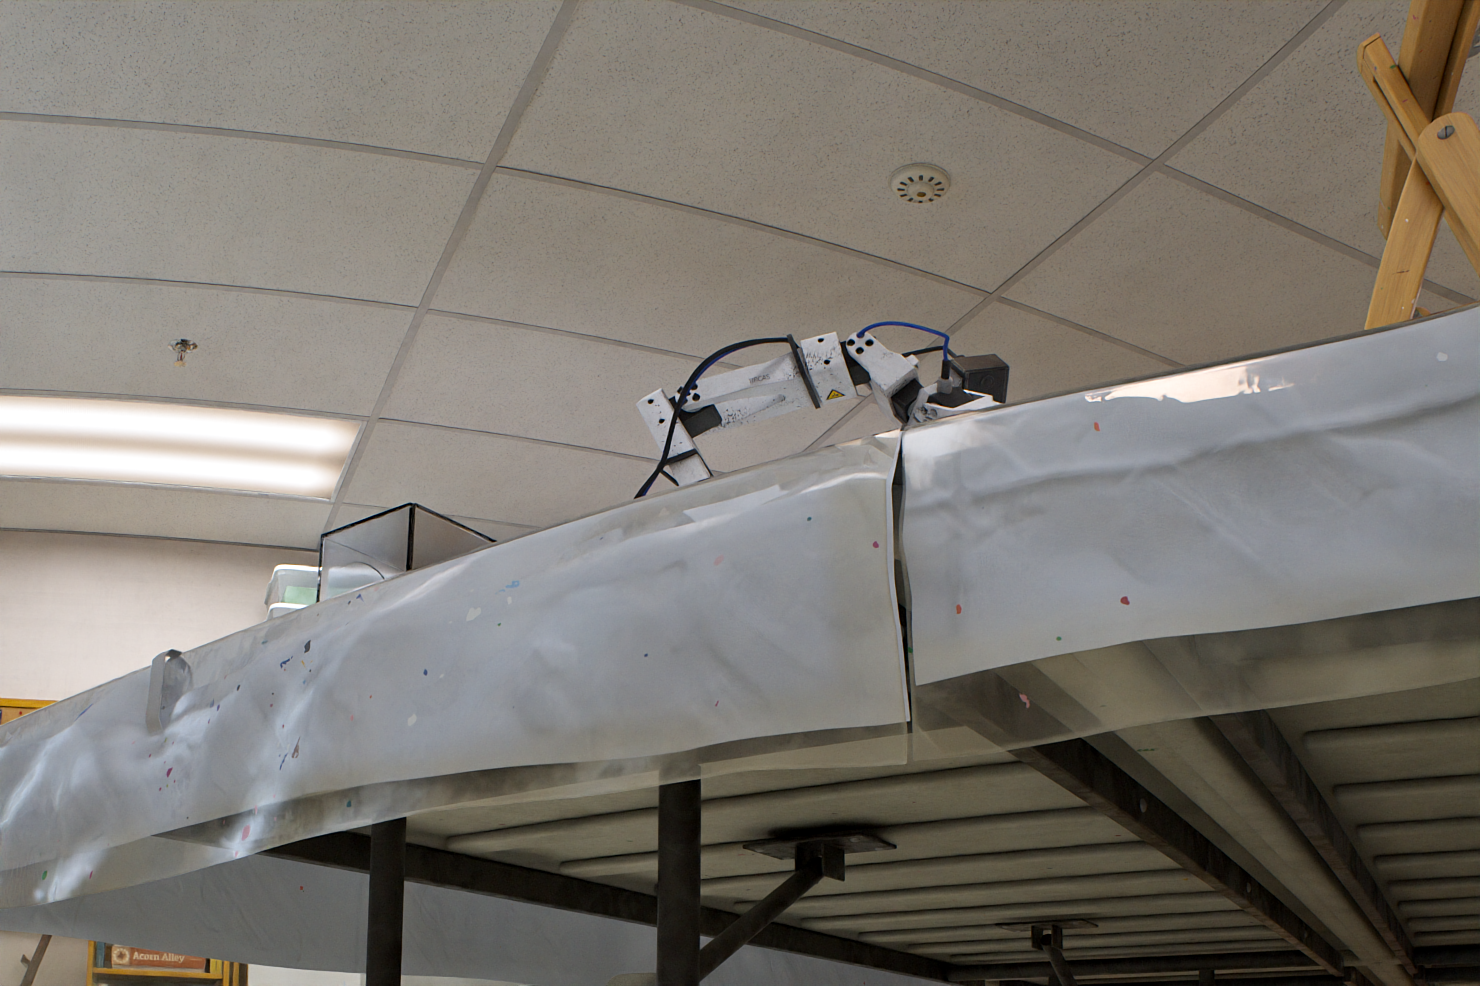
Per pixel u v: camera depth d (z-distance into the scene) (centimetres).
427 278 287.8
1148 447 41.2
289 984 415.4
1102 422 42.5
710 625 51.7
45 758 87.2
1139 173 222.0
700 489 54.6
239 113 222.7
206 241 268.6
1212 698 59.5
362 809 98.2
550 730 57.1
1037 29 188.4
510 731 58.4
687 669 52.6
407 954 137.3
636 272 282.6
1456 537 33.8
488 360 327.3
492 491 409.4
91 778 81.8
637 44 203.3
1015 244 254.9
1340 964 181.4
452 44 204.2
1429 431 34.6
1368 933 153.0
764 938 171.3
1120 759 88.7
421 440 374.4
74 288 283.6
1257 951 181.0
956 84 204.9
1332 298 252.1
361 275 286.1
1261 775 72.9
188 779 75.3
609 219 261.6
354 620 66.8
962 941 195.8
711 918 162.3
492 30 200.4
